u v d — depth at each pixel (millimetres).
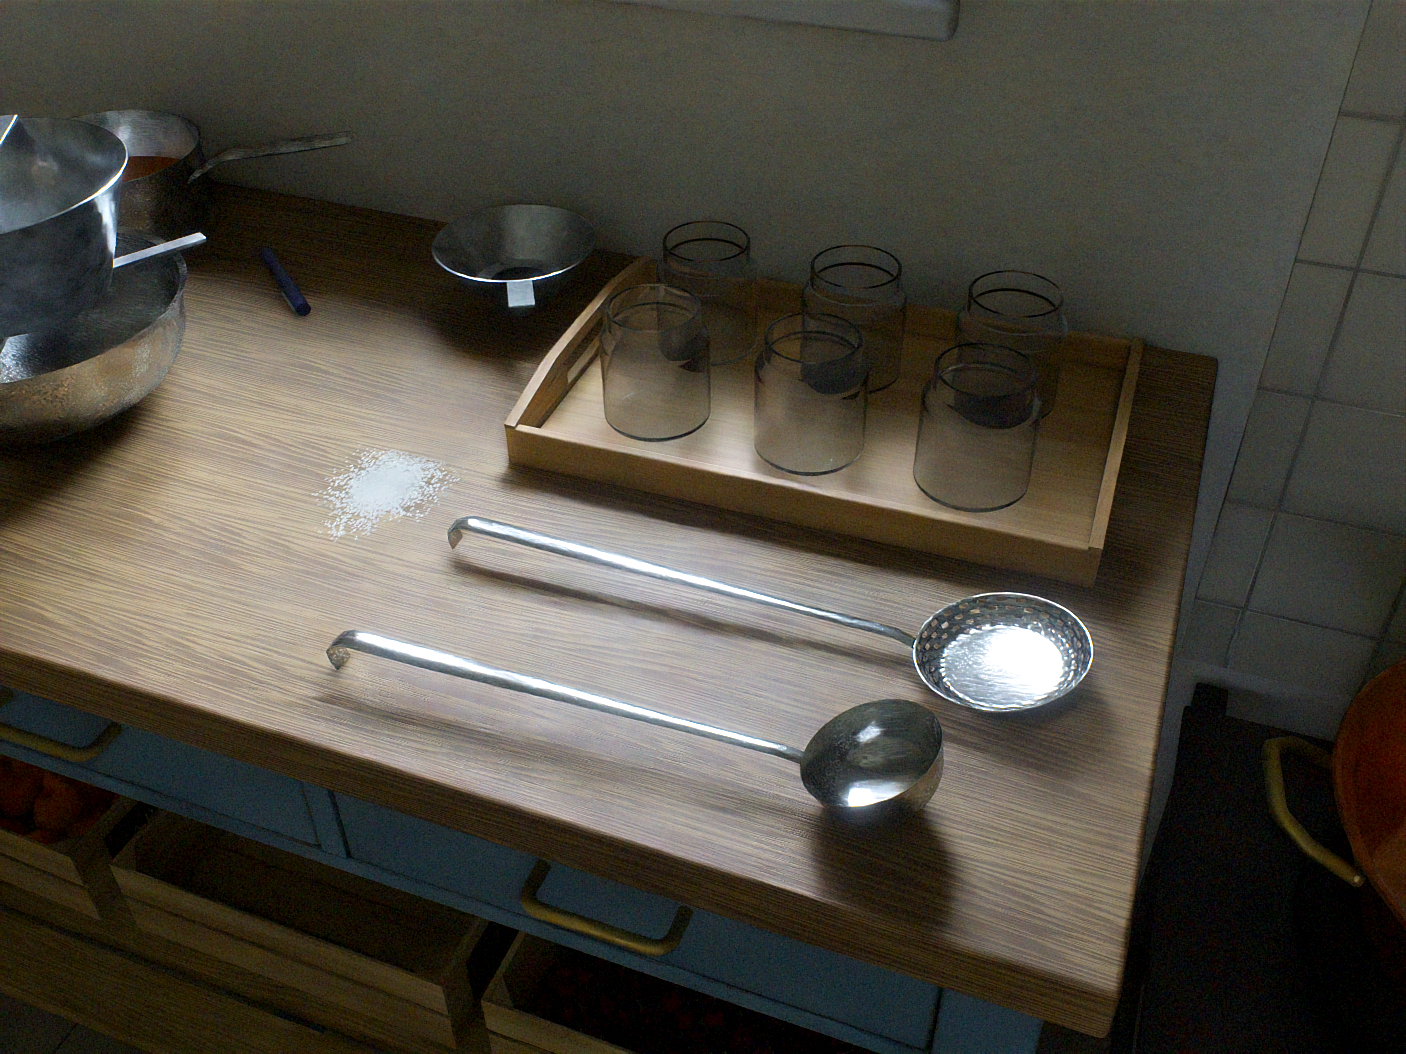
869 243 1194
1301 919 1016
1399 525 1161
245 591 918
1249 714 1355
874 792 773
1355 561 1197
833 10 1055
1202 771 1246
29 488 1012
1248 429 1158
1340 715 1315
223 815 1003
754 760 797
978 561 929
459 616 897
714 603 903
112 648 877
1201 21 987
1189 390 1095
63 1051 1578
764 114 1157
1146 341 1154
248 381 1122
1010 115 1080
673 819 763
